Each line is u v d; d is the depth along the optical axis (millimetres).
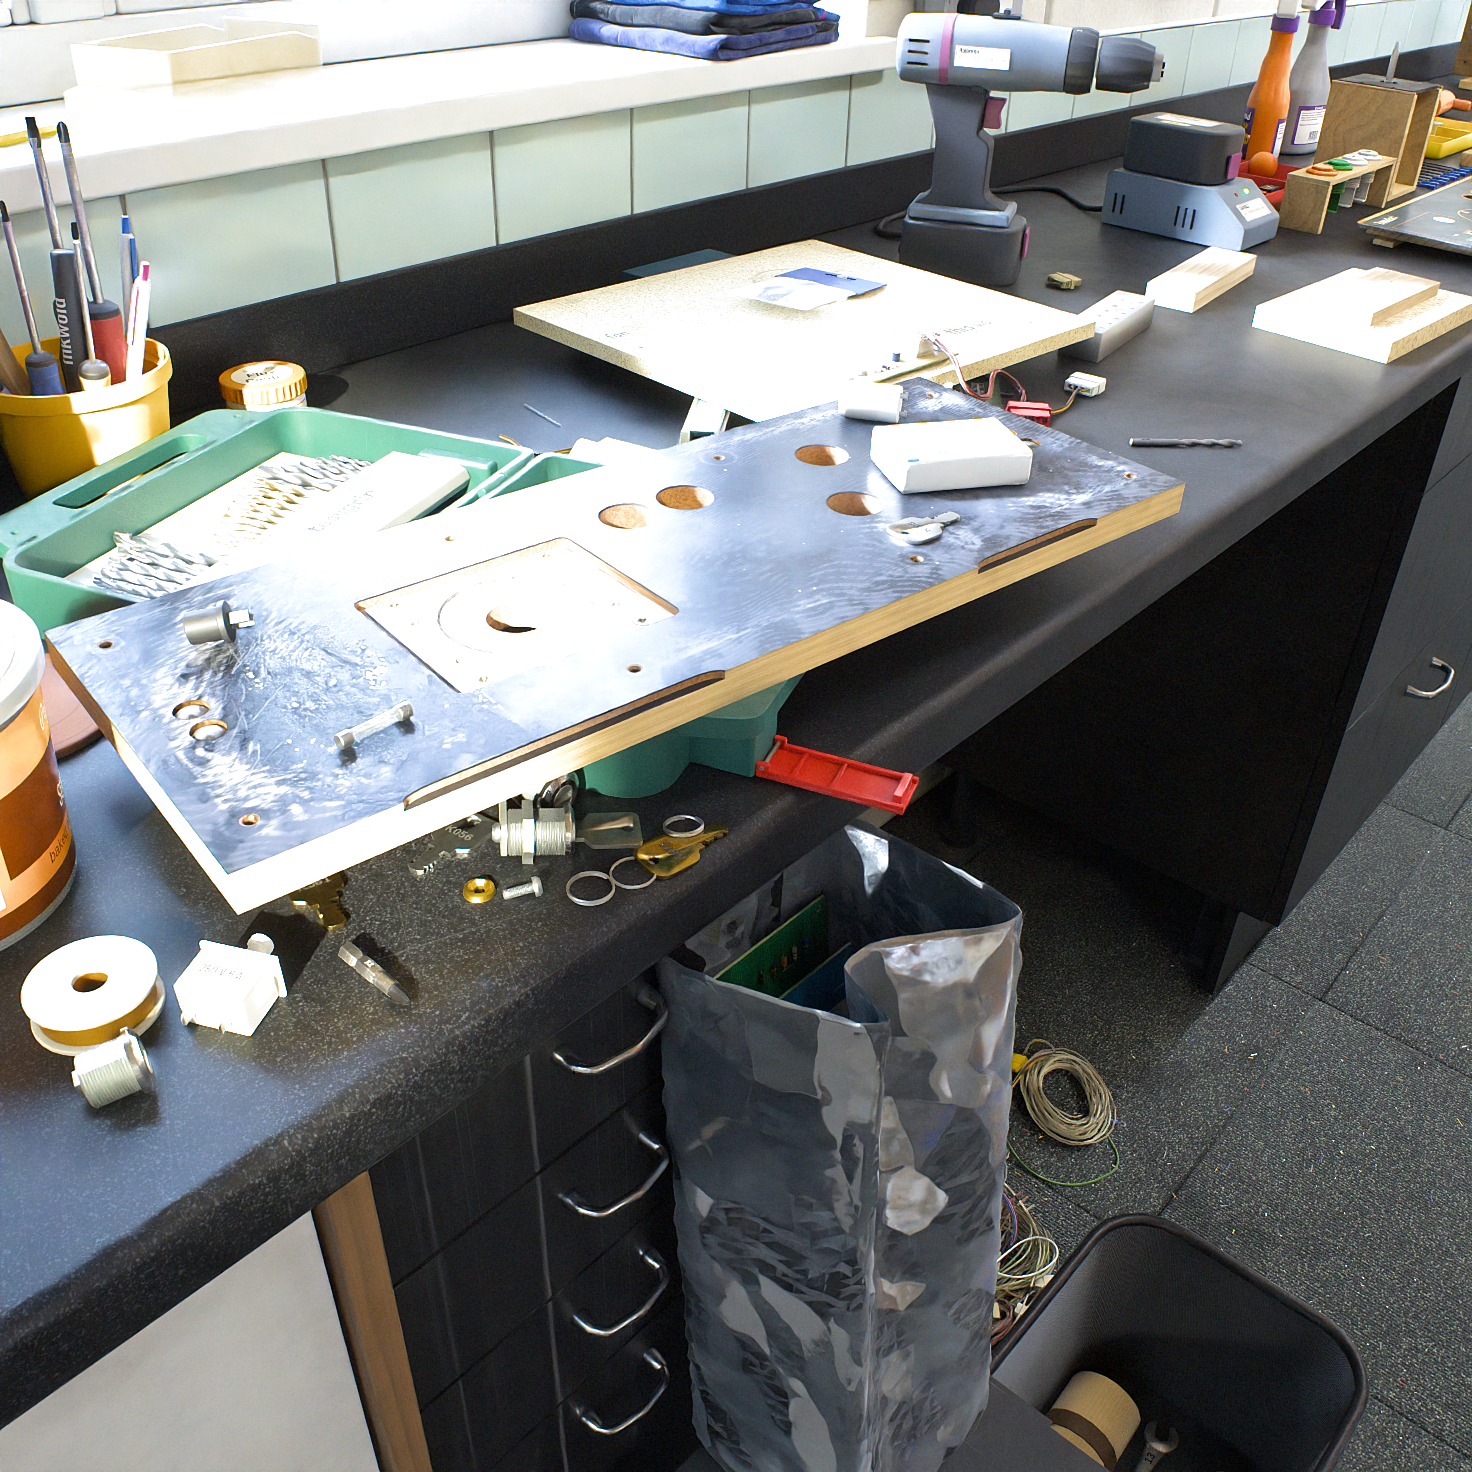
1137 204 1398
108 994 451
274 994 468
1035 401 979
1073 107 1624
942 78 1145
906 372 920
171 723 513
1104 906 1898
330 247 960
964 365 936
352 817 469
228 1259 418
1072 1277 1180
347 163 943
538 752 511
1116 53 1100
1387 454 1324
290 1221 434
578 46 1195
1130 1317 1273
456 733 513
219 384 888
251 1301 466
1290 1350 1160
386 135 936
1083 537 687
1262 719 1540
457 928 504
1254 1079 1639
